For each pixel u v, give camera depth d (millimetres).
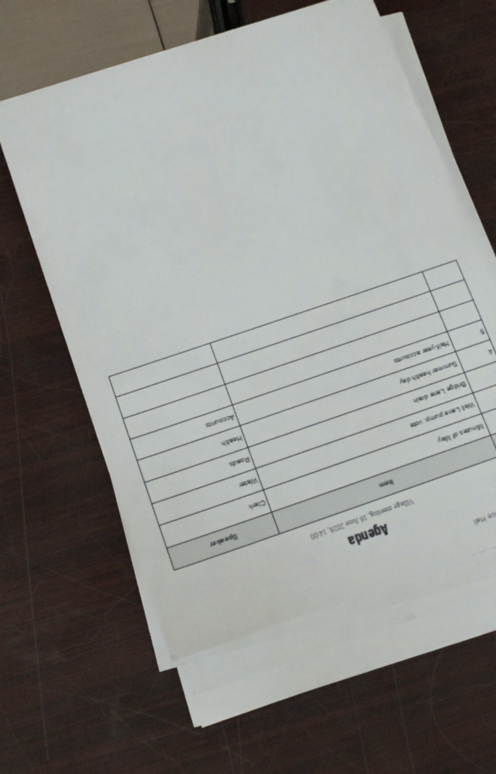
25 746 514
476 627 520
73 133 575
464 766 515
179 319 551
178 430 536
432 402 542
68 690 521
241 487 530
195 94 582
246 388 543
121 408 539
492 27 615
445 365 547
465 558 525
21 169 570
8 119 577
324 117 580
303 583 516
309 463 533
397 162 573
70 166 571
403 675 525
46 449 550
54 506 543
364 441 536
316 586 516
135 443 534
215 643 504
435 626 520
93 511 542
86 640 527
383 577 519
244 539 522
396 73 586
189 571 516
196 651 502
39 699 519
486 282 557
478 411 541
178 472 531
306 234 563
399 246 562
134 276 556
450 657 528
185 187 569
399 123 579
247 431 537
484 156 595
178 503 526
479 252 561
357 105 581
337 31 592
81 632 528
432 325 552
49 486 545
